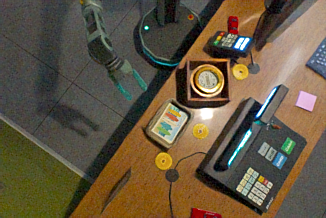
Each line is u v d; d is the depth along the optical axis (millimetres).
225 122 955
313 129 958
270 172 877
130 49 1962
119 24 1995
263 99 973
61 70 1921
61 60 1934
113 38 1974
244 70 978
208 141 941
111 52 726
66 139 1836
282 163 884
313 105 964
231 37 882
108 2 2024
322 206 1800
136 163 922
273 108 686
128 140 935
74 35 1970
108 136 1847
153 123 936
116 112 1877
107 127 1857
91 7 790
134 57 1952
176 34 1712
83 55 1945
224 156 766
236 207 904
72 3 2015
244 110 857
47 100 1880
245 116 854
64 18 1992
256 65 993
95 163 1813
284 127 893
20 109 1864
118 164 920
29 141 1707
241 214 901
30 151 1543
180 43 1702
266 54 1004
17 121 1849
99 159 1818
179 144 937
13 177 1113
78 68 1927
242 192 846
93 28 749
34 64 1924
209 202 905
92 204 894
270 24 1026
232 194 908
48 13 1996
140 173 916
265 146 869
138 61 1947
